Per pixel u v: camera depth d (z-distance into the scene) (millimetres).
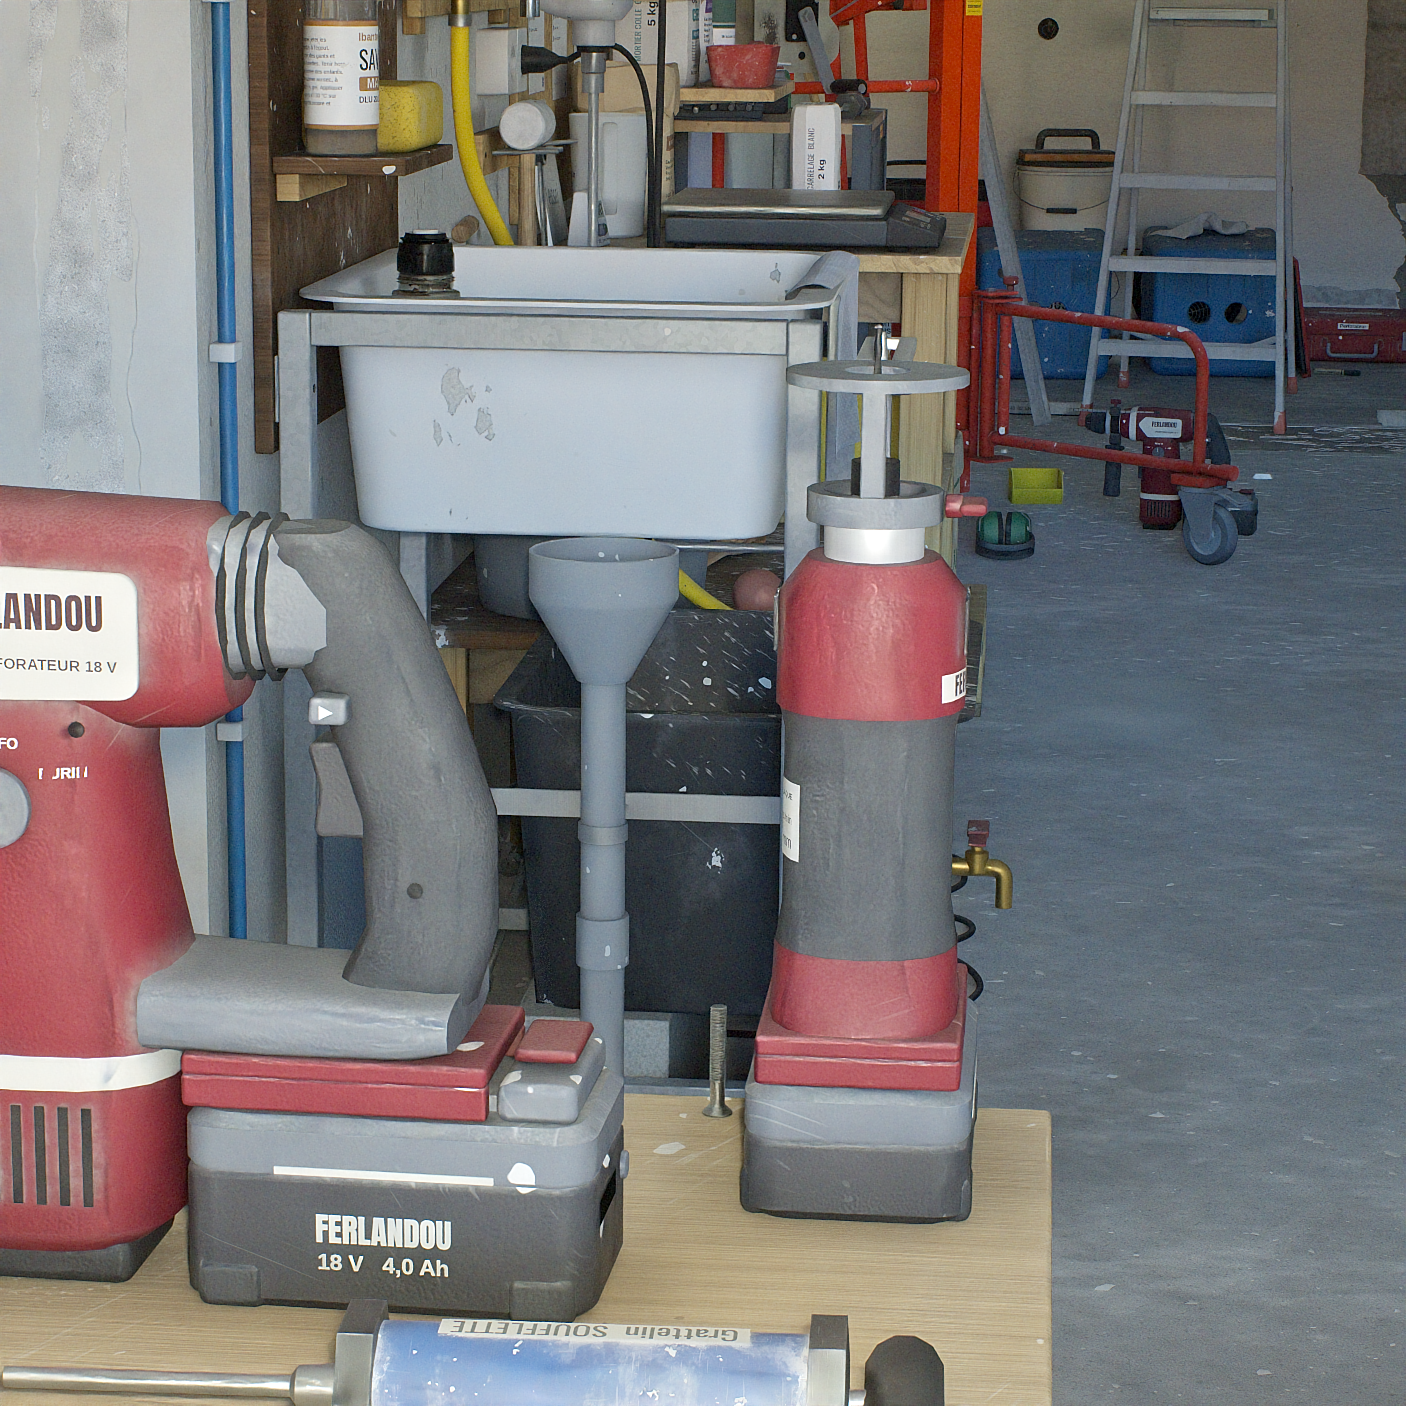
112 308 2926
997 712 5584
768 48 5383
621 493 3189
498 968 4156
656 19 5357
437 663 1058
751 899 3274
